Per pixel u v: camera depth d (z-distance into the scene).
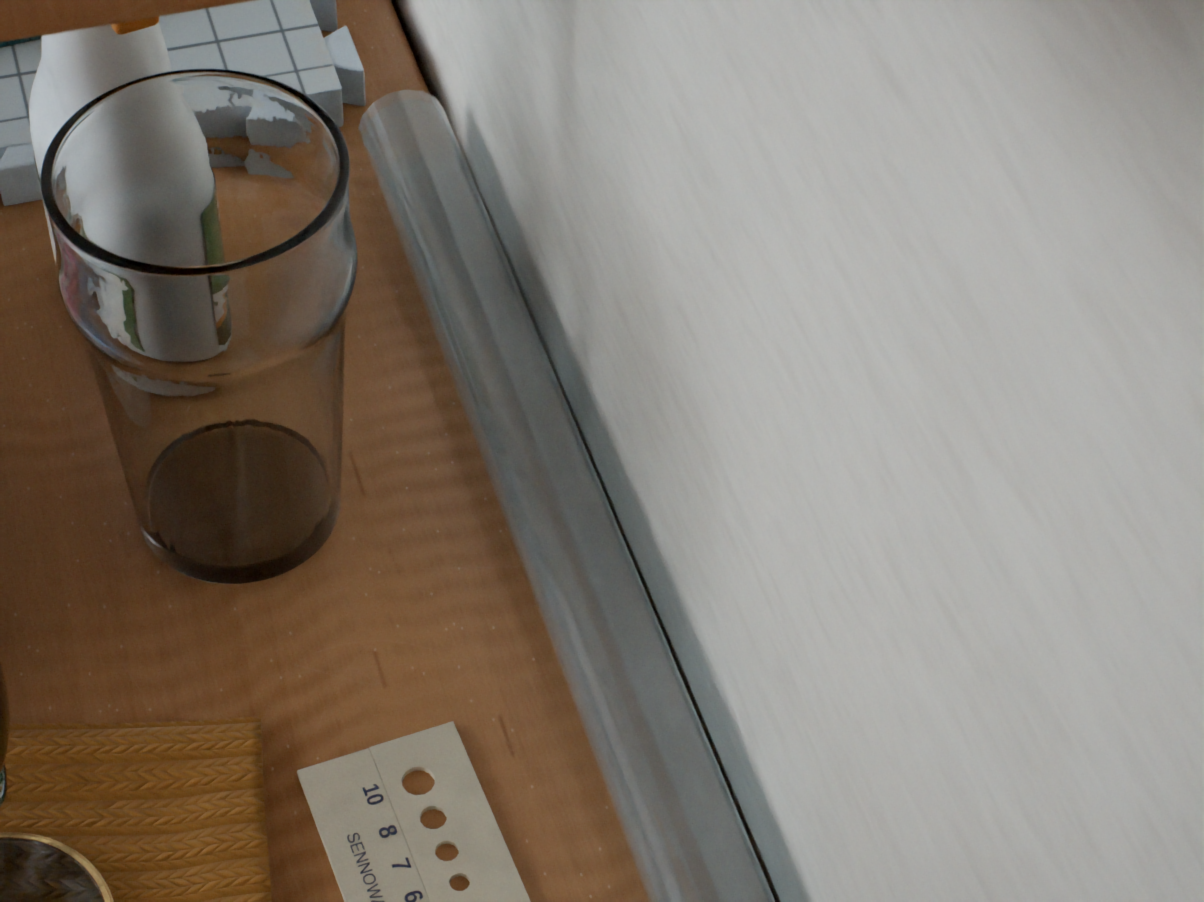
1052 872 0.450
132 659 0.694
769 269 0.539
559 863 0.653
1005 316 0.415
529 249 0.785
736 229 0.557
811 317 0.517
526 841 0.658
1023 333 0.409
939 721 0.493
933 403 0.457
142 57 0.691
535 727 0.684
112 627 0.702
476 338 0.791
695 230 0.590
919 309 0.454
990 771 0.470
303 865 0.649
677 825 0.663
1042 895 0.457
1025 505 0.424
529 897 0.645
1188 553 0.366
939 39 0.416
